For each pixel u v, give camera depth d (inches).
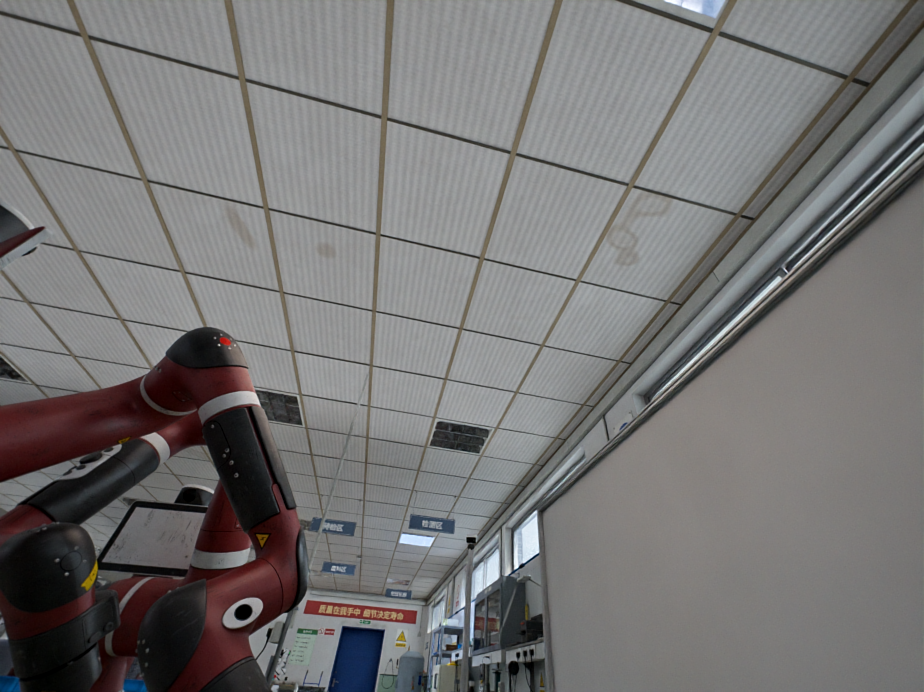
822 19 54.58
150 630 16.71
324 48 60.12
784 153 67.93
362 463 171.37
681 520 36.37
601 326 101.23
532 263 87.75
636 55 58.69
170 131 70.42
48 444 21.52
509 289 93.66
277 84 64.12
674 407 40.48
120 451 29.43
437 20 56.86
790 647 25.08
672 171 71.13
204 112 67.75
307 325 106.99
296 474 184.19
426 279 92.64
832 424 25.34
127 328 111.56
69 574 20.54
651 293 92.42
